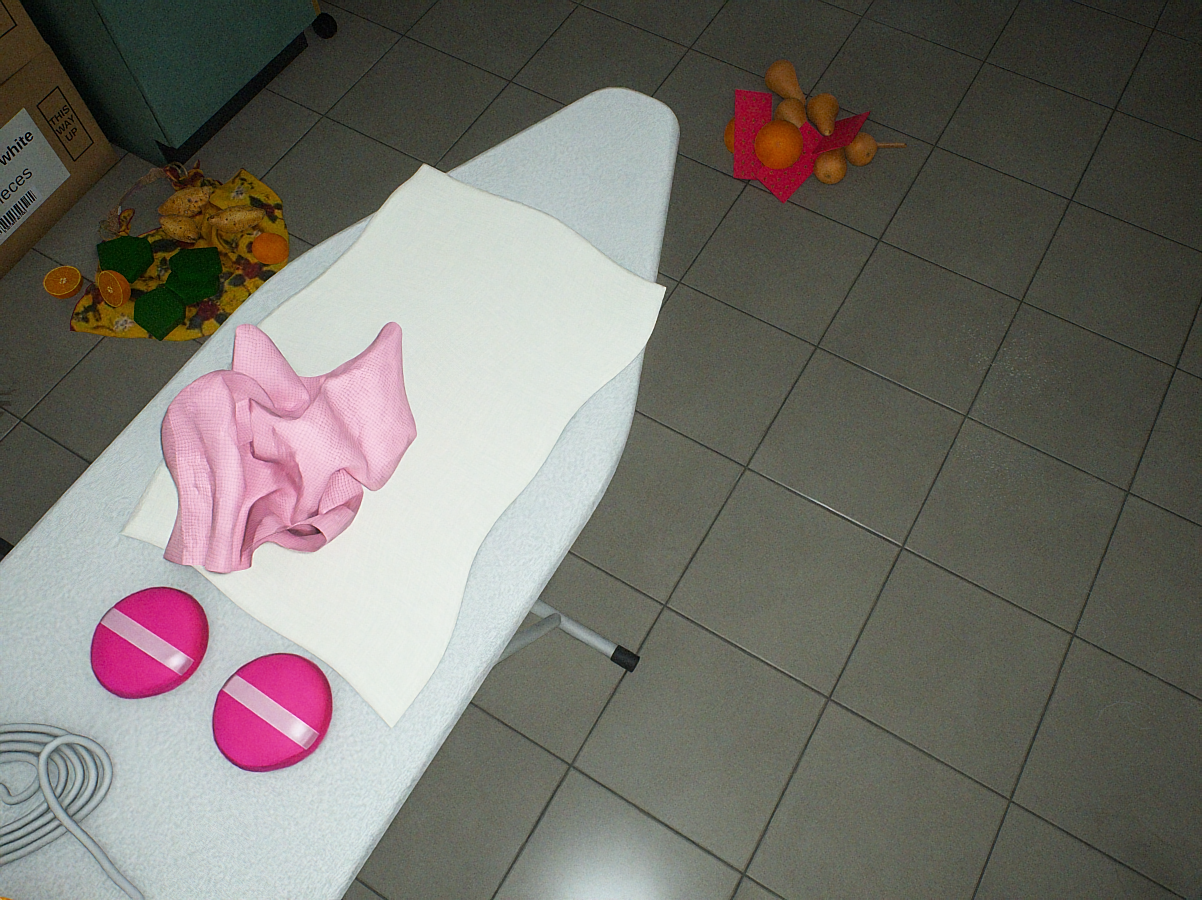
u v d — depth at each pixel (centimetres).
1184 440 173.8
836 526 166.8
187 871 61.7
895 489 169.9
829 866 141.9
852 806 145.7
